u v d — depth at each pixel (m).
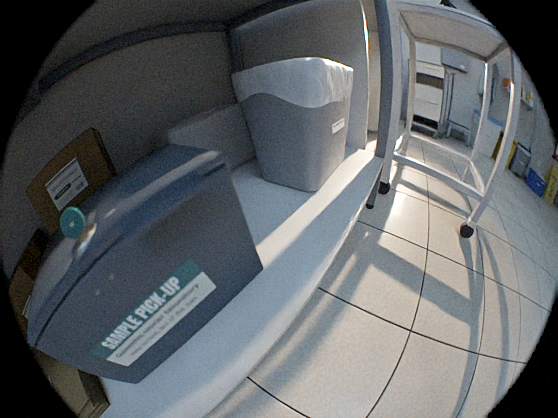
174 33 0.295
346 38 0.338
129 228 0.080
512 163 0.738
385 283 0.413
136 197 0.104
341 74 0.260
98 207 0.113
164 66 0.379
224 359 0.159
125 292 0.094
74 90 0.146
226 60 0.559
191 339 0.177
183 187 0.104
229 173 0.144
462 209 0.550
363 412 0.178
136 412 0.067
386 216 0.600
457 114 1.275
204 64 0.497
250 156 0.560
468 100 1.009
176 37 0.333
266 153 0.369
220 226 0.158
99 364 0.062
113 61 0.211
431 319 0.296
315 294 0.430
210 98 0.606
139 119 0.413
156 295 0.120
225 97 0.661
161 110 0.467
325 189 0.387
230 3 0.251
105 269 0.077
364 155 0.508
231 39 0.465
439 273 0.383
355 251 0.511
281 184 0.413
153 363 0.127
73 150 0.160
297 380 0.270
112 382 0.090
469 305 0.267
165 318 0.133
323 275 0.239
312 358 0.307
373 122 0.984
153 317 0.121
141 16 0.127
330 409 0.204
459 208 0.559
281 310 0.206
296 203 0.362
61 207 0.164
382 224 0.574
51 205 0.137
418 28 0.255
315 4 0.276
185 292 0.147
